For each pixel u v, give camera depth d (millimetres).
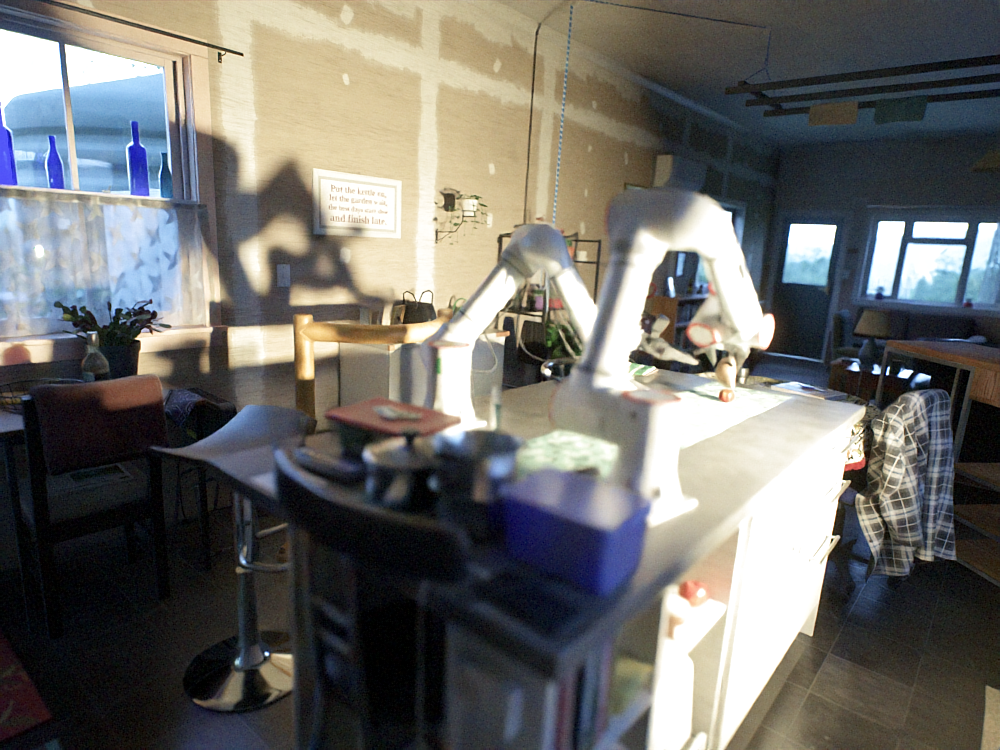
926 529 2394
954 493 3872
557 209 4869
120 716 1784
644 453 1155
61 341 2460
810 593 2137
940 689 2077
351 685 1077
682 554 1028
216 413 2580
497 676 839
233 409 2608
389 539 881
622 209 1281
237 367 3085
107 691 1876
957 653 2275
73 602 2304
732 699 1561
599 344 1258
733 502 1253
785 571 1762
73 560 2588
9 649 2025
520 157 4420
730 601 1455
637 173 5704
